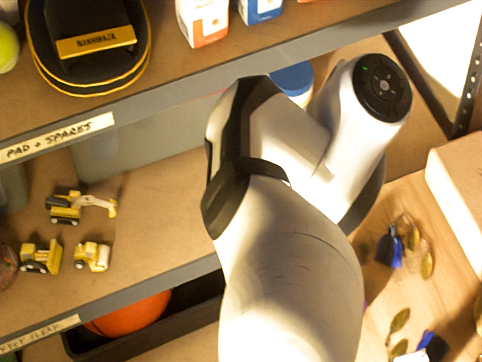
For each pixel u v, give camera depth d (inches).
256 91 36.44
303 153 36.44
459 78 70.88
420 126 71.95
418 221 62.40
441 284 59.77
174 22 54.57
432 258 60.83
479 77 64.09
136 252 65.73
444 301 59.10
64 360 77.91
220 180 31.25
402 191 63.73
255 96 36.28
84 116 50.95
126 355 76.93
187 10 51.70
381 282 59.85
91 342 78.63
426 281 59.89
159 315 75.70
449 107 73.71
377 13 55.26
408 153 70.53
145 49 51.60
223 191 30.84
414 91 73.88
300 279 25.78
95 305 63.82
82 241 66.22
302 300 25.08
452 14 69.20
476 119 70.13
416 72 77.54
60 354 78.20
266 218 29.26
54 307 63.34
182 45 53.57
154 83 52.00
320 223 29.09
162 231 66.69
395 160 70.16
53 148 51.64
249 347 24.78
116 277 64.63
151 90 51.75
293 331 24.56
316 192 36.45
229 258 29.86
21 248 64.11
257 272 26.41
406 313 58.49
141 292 65.08
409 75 78.95
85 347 78.38
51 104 51.16
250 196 30.24
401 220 62.44
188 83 52.61
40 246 64.95
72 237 66.40
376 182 37.62
